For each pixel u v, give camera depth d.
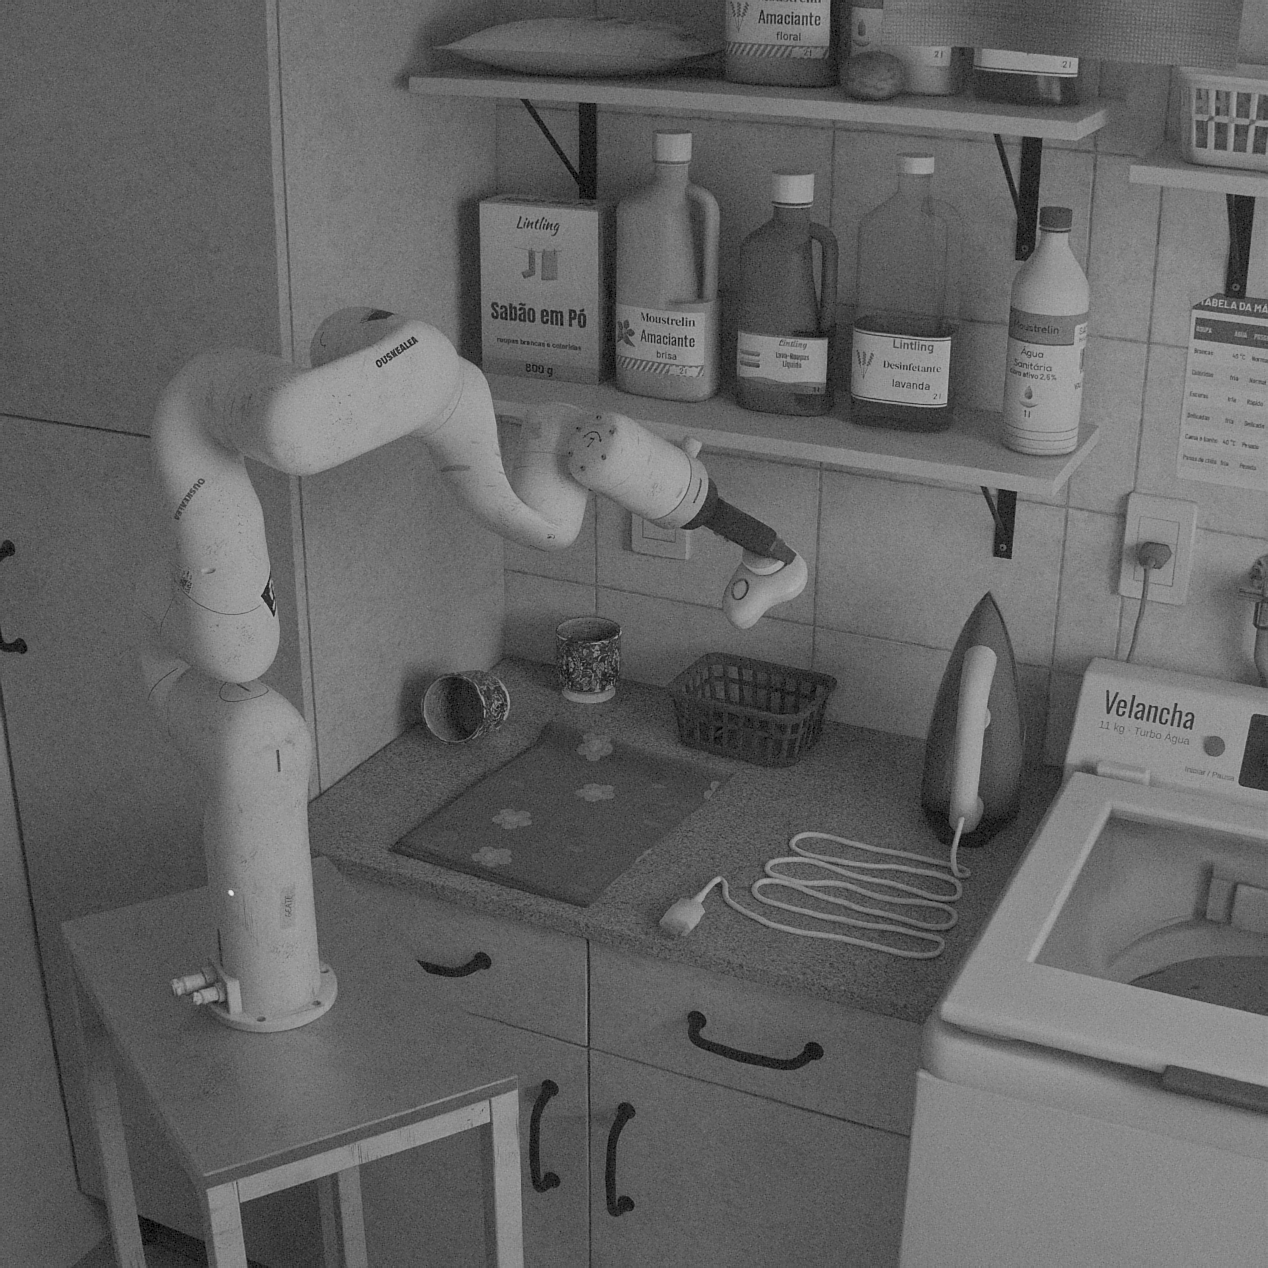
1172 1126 1.552
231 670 1.568
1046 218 1.881
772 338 2.051
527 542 1.765
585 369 2.186
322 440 1.476
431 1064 1.648
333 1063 1.647
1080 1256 1.643
